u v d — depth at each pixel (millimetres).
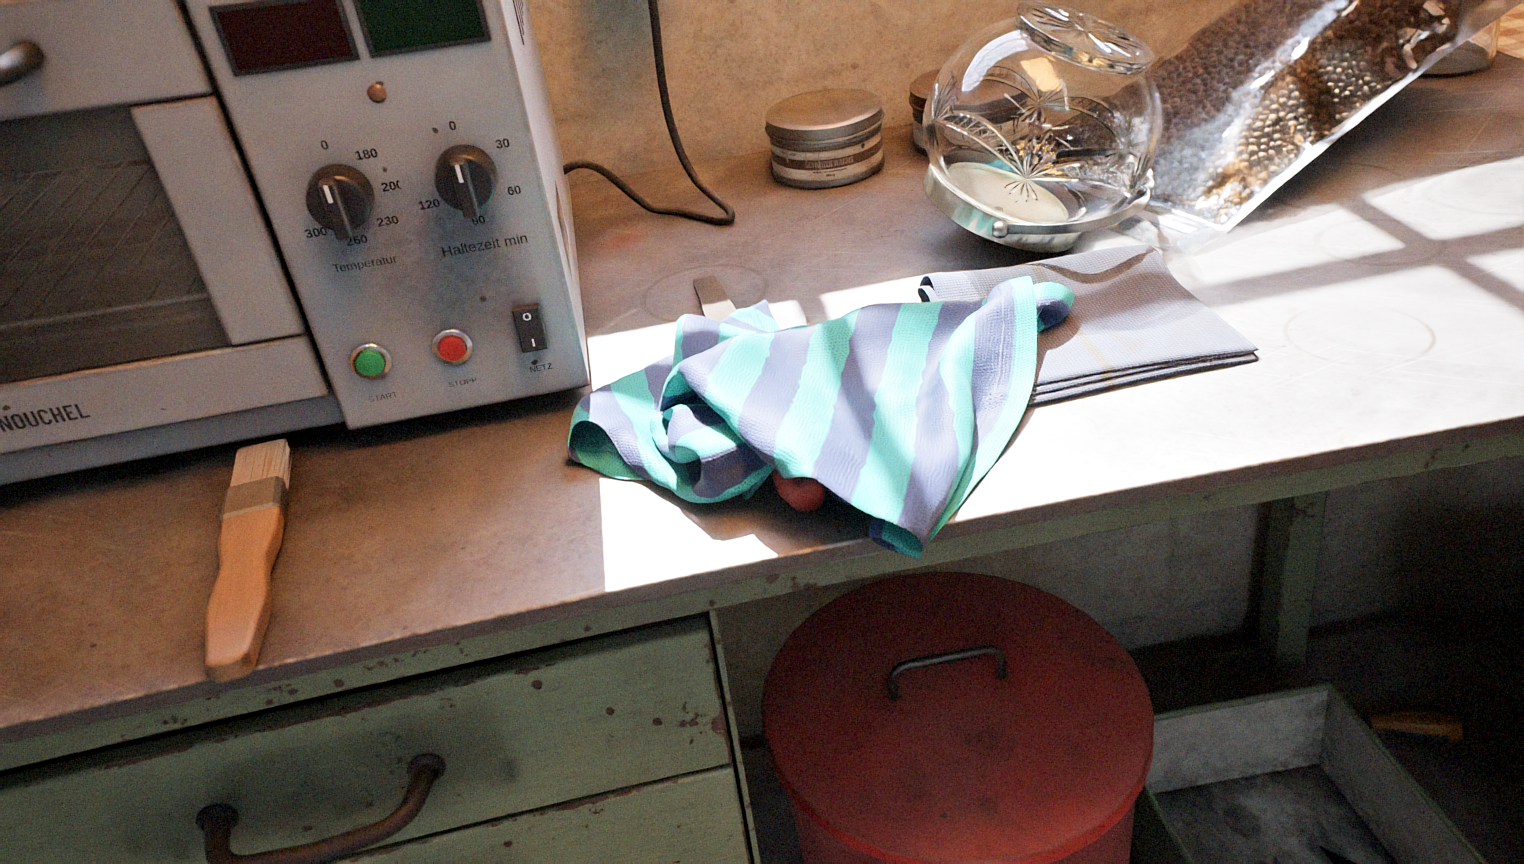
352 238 681
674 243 969
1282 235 842
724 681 692
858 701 984
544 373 742
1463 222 823
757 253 932
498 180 677
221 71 628
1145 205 819
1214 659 1506
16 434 708
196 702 634
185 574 664
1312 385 683
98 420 712
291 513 701
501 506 680
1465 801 1311
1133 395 696
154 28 614
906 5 1099
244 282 684
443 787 692
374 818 695
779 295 865
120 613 642
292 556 665
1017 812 883
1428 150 927
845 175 1024
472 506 683
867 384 723
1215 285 795
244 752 656
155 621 632
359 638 598
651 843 744
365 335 711
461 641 644
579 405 732
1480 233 808
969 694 973
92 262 923
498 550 645
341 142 654
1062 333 755
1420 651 1486
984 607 1065
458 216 684
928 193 863
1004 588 1088
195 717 639
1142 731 936
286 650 598
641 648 667
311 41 626
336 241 680
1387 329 723
